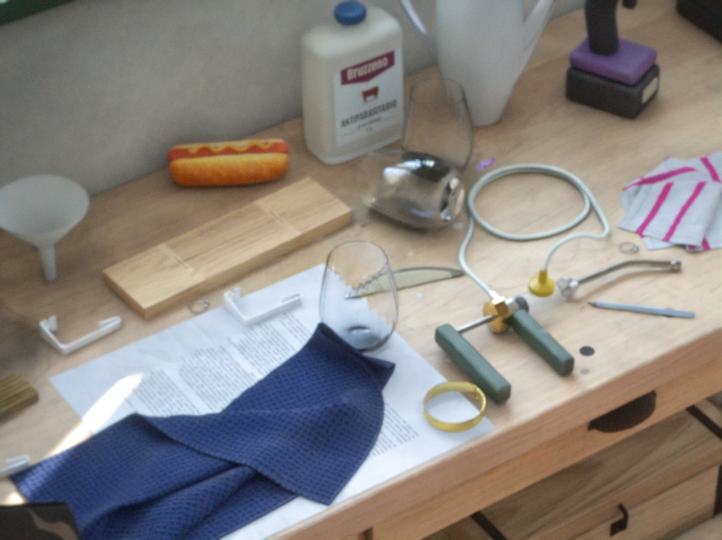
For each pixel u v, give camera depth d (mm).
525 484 2500
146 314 2457
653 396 2530
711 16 2884
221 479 2235
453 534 2908
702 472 3023
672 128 2744
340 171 2676
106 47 2527
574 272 2525
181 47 2593
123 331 2447
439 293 2497
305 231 2556
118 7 2504
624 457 2978
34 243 2450
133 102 2598
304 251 2556
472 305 2480
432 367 2398
